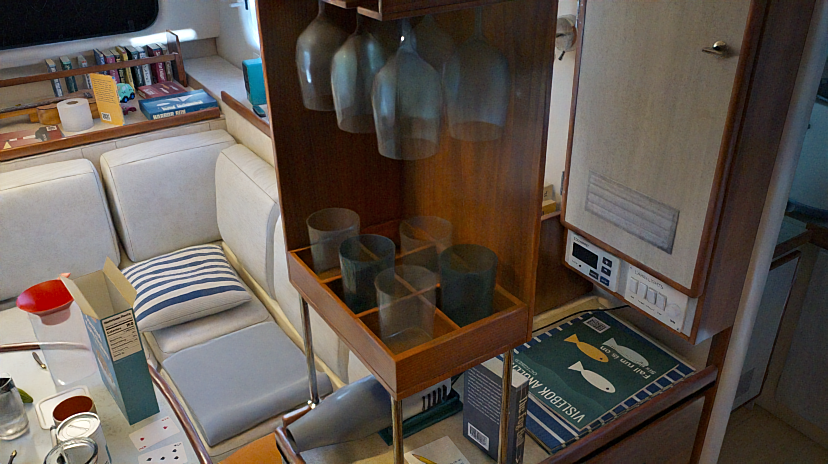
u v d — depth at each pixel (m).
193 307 2.240
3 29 2.815
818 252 2.161
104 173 2.514
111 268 1.494
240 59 3.130
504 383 0.977
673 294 1.193
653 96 1.100
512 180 0.861
